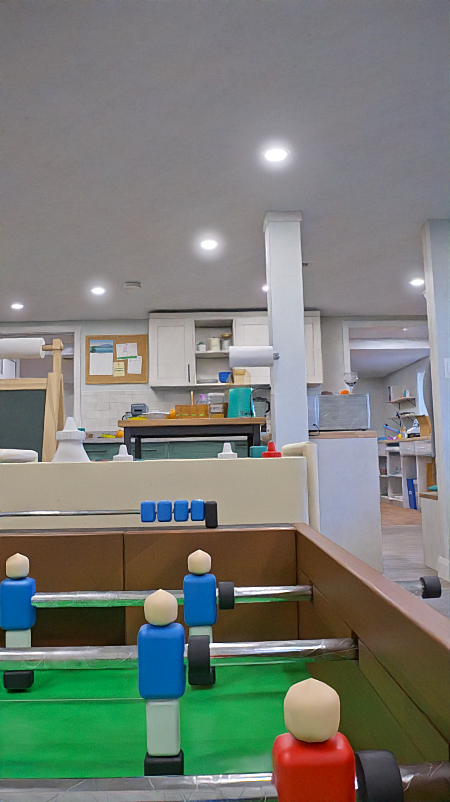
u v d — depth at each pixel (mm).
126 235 3550
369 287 4792
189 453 5018
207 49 1910
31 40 1832
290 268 3220
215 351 5370
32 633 555
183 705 416
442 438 3264
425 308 5528
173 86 2107
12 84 2055
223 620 523
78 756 343
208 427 3359
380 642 273
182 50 1912
